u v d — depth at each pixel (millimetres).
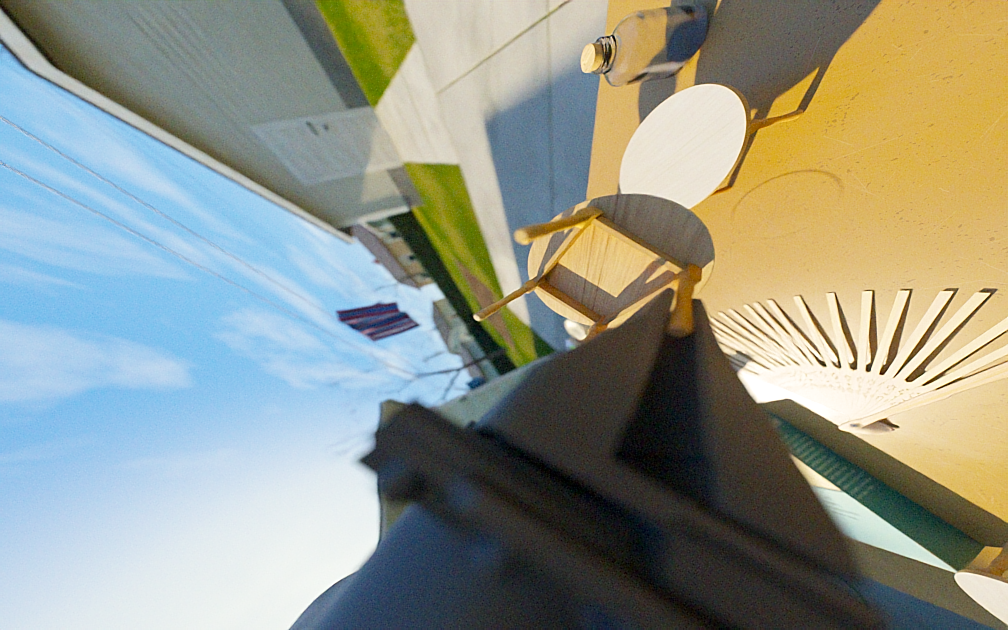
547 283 149
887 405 196
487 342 14453
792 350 243
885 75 125
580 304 147
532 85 1068
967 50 107
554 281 146
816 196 169
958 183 126
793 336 231
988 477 182
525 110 1193
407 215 8537
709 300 287
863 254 167
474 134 1749
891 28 117
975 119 114
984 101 110
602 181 311
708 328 63
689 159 164
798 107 153
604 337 51
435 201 4270
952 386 162
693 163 164
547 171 1331
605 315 145
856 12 121
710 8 158
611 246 112
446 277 11561
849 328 197
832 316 199
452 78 1552
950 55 110
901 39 117
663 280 111
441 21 1311
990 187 120
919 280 154
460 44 1296
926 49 113
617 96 236
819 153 157
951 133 120
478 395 3171
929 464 207
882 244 158
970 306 143
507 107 1288
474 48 1227
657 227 97
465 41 1250
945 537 215
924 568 266
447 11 1228
